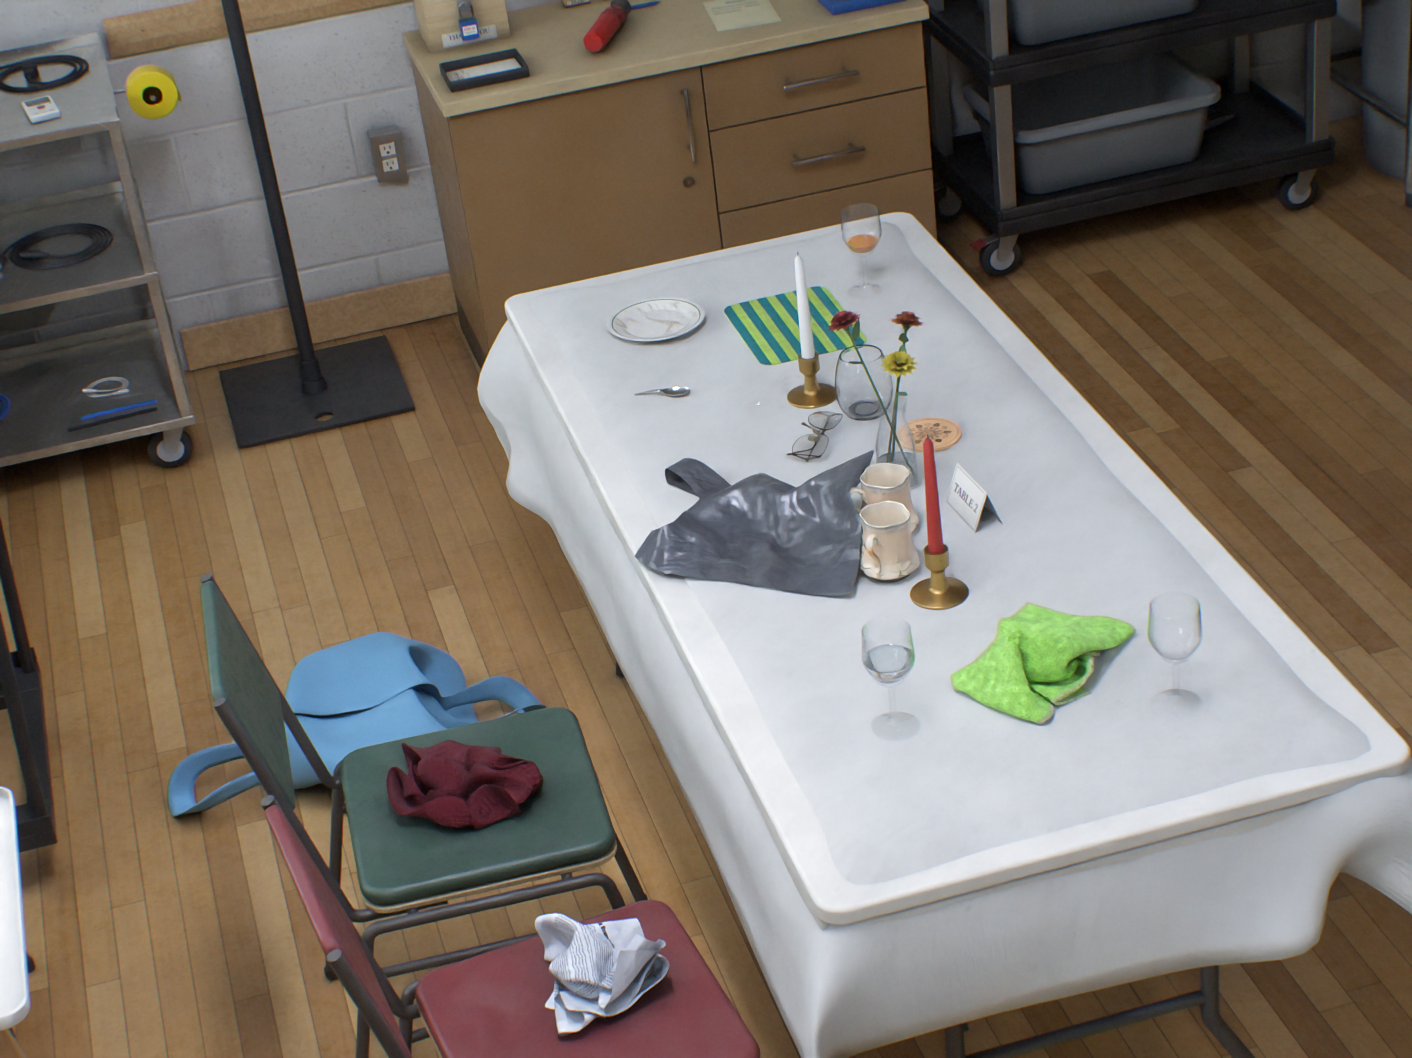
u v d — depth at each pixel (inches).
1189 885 119.07
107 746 184.41
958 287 168.25
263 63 224.64
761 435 153.70
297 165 230.09
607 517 151.29
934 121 242.08
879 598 136.61
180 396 215.05
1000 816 118.73
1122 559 136.92
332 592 199.49
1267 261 231.28
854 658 131.88
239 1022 156.62
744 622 135.57
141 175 226.64
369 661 178.59
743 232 220.08
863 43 214.41
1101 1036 147.11
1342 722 122.17
